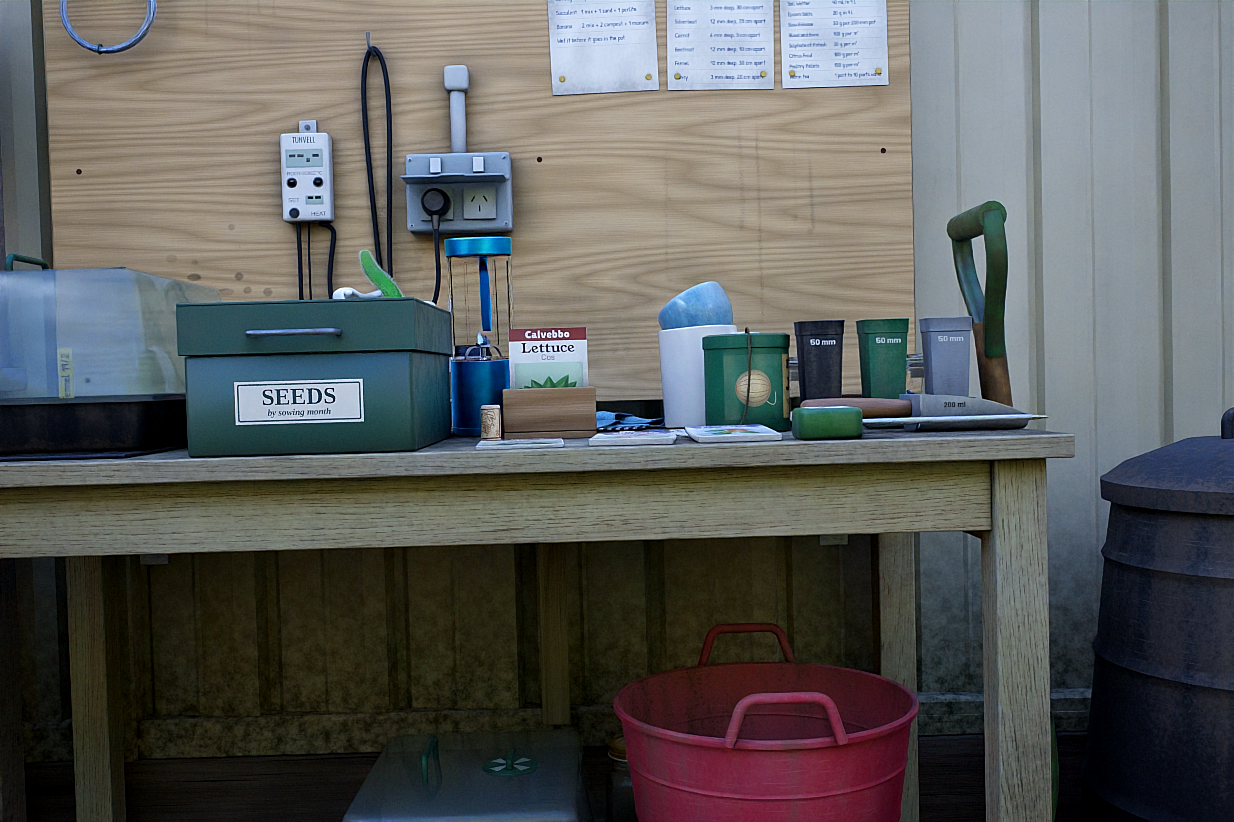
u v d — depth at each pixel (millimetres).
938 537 1819
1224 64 1794
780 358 1332
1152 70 1780
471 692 1813
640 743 1376
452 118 1686
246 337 1145
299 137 1677
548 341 1336
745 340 1317
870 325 1331
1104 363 1806
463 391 1425
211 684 1810
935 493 1176
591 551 1809
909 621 1684
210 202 1709
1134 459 1509
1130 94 1782
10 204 1776
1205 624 1347
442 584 1814
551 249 1715
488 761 1468
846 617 1817
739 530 1176
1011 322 1791
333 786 1789
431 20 1703
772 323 1721
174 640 1815
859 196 1716
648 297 1718
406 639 1829
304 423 1151
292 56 1703
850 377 1724
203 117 1705
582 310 1718
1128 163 1786
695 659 1821
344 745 1791
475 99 1707
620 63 1706
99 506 1170
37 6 1777
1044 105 1801
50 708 1798
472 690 1813
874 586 1710
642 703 1542
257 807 1789
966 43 1790
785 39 1706
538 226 1714
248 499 1171
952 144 1798
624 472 1173
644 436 1202
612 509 1174
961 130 1794
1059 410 1815
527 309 1717
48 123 1755
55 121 1703
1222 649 1333
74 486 1169
